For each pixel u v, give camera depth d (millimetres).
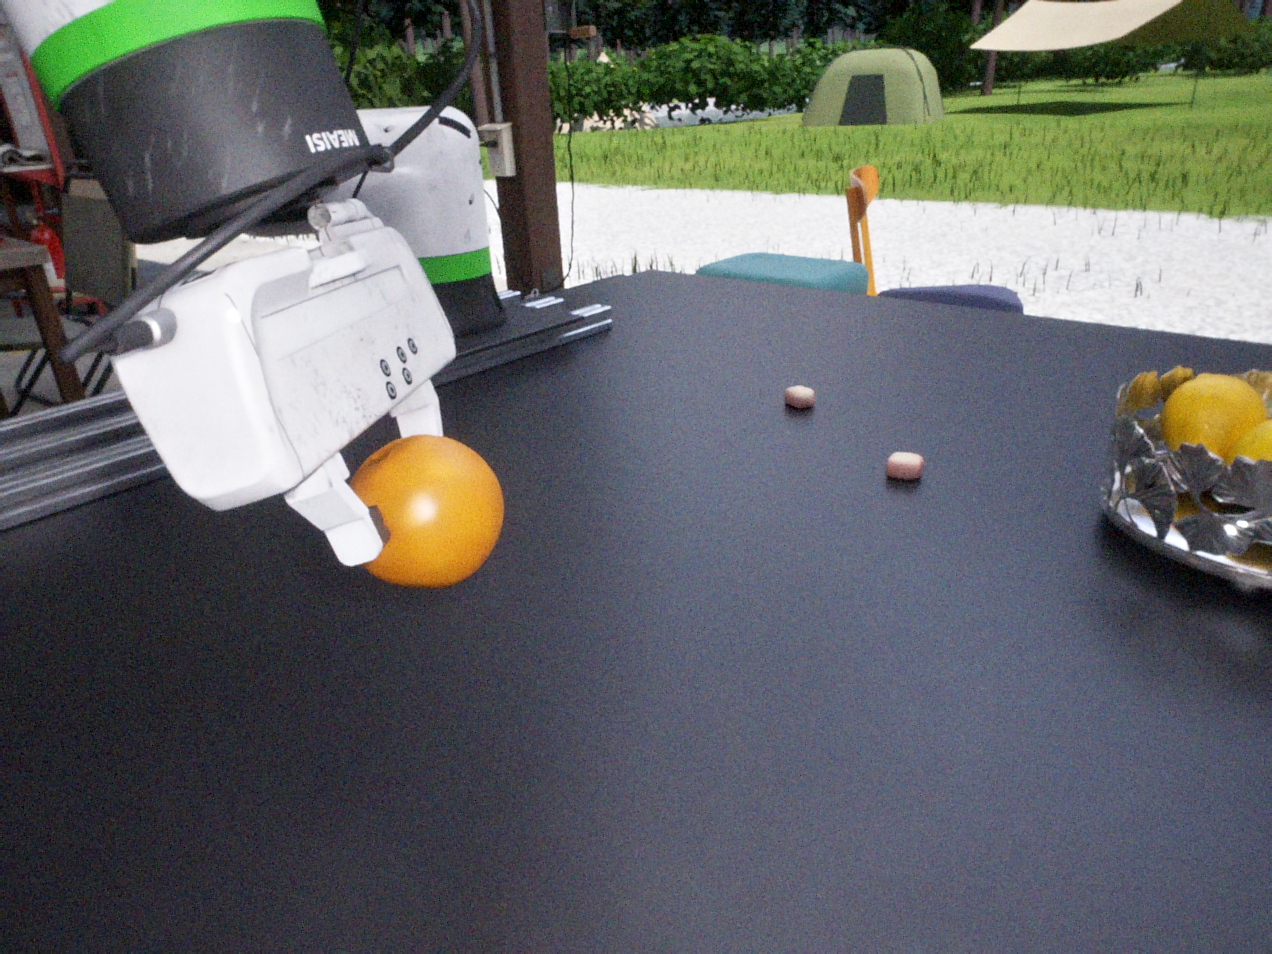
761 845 381
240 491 289
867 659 498
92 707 490
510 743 447
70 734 470
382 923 354
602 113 22667
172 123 297
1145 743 427
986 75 27389
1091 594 547
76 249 2940
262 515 707
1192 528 537
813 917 347
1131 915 342
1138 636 506
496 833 394
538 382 991
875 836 382
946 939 336
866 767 421
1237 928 334
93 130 305
